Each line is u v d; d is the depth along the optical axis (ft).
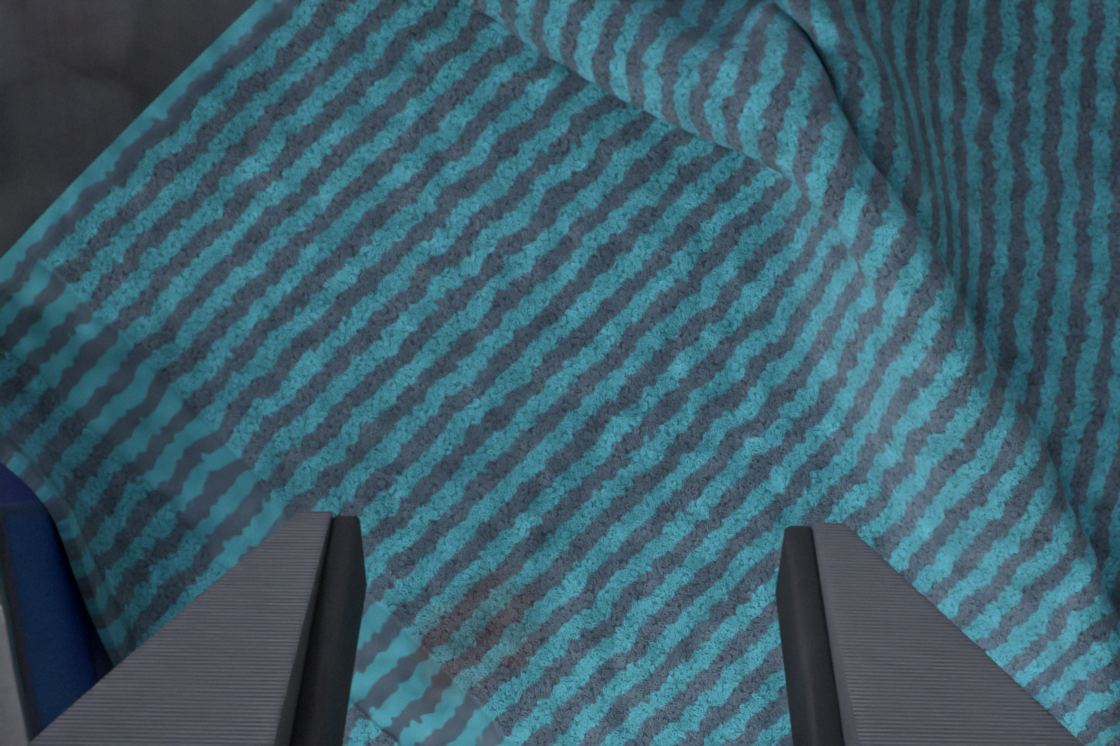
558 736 1.623
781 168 1.402
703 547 1.606
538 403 1.559
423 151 1.507
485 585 1.586
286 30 1.469
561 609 1.600
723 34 1.457
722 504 1.600
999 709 0.309
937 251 1.502
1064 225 1.588
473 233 1.521
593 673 1.616
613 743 1.631
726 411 1.583
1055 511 1.499
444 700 1.603
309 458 1.540
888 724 0.303
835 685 0.325
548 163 1.524
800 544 0.354
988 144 1.568
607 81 1.442
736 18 1.475
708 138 1.433
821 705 0.319
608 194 1.535
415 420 1.547
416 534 1.568
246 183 1.494
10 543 1.282
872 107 1.423
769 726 1.648
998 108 1.567
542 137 1.520
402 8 1.479
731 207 1.549
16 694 1.282
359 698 1.591
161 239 1.494
